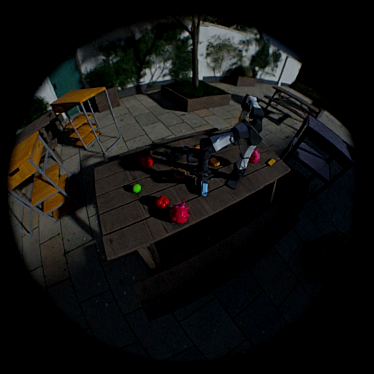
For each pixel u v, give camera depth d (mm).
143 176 912
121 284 1089
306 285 1054
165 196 832
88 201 1584
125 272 1174
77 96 1379
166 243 1364
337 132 3835
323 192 1824
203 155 656
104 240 661
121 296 1040
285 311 929
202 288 782
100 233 1372
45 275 994
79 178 1786
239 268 854
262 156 1089
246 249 930
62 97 1493
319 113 3748
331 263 862
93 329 796
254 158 853
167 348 785
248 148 645
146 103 3221
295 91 6982
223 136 587
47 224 1346
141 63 2889
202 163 702
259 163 1036
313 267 1003
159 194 838
